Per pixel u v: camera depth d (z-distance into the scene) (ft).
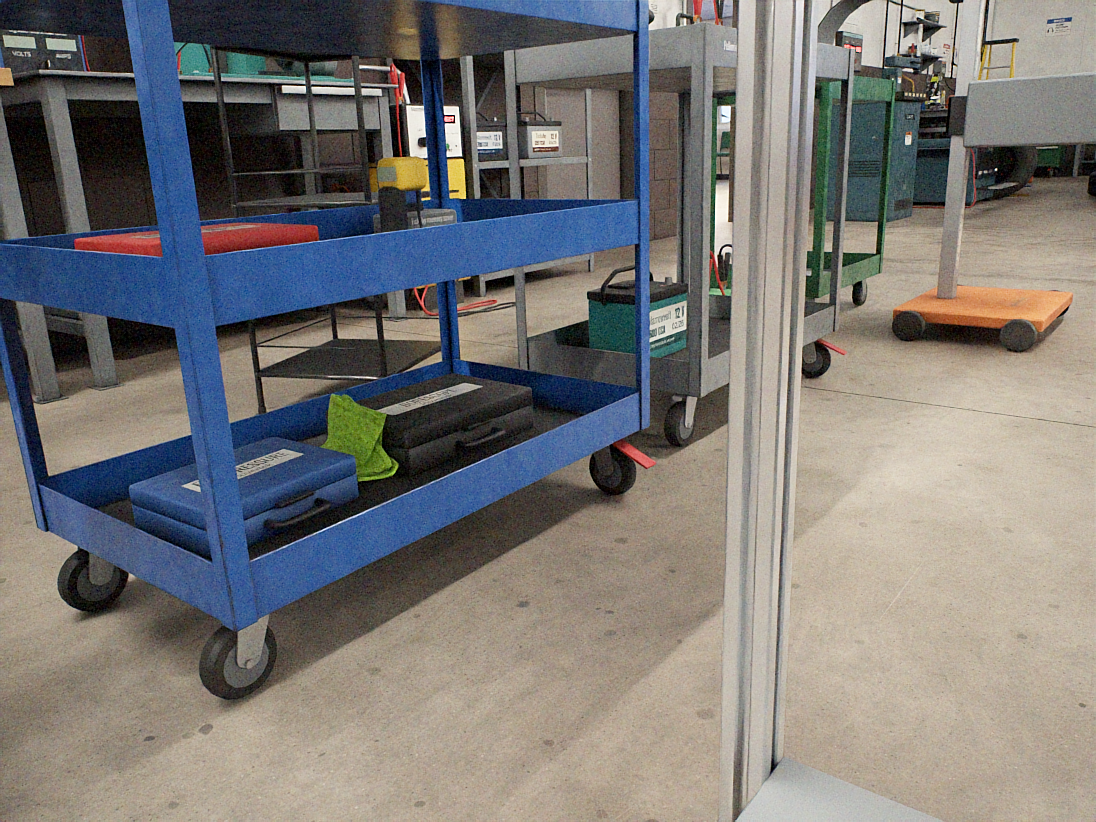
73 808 2.993
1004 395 7.260
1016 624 3.884
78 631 4.135
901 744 3.148
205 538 3.812
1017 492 5.302
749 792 1.960
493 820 2.866
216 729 3.381
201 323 2.962
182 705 3.539
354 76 6.390
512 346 9.797
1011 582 4.247
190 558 3.369
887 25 30.094
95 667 3.832
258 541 3.971
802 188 1.622
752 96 1.565
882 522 4.963
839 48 7.075
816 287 9.596
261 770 3.144
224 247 3.741
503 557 4.718
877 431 6.497
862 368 8.282
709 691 3.495
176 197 2.828
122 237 3.830
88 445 6.896
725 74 6.225
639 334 5.330
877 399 7.287
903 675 3.549
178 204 2.837
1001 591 4.168
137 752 3.266
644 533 4.942
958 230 9.572
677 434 6.215
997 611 3.995
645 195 5.031
